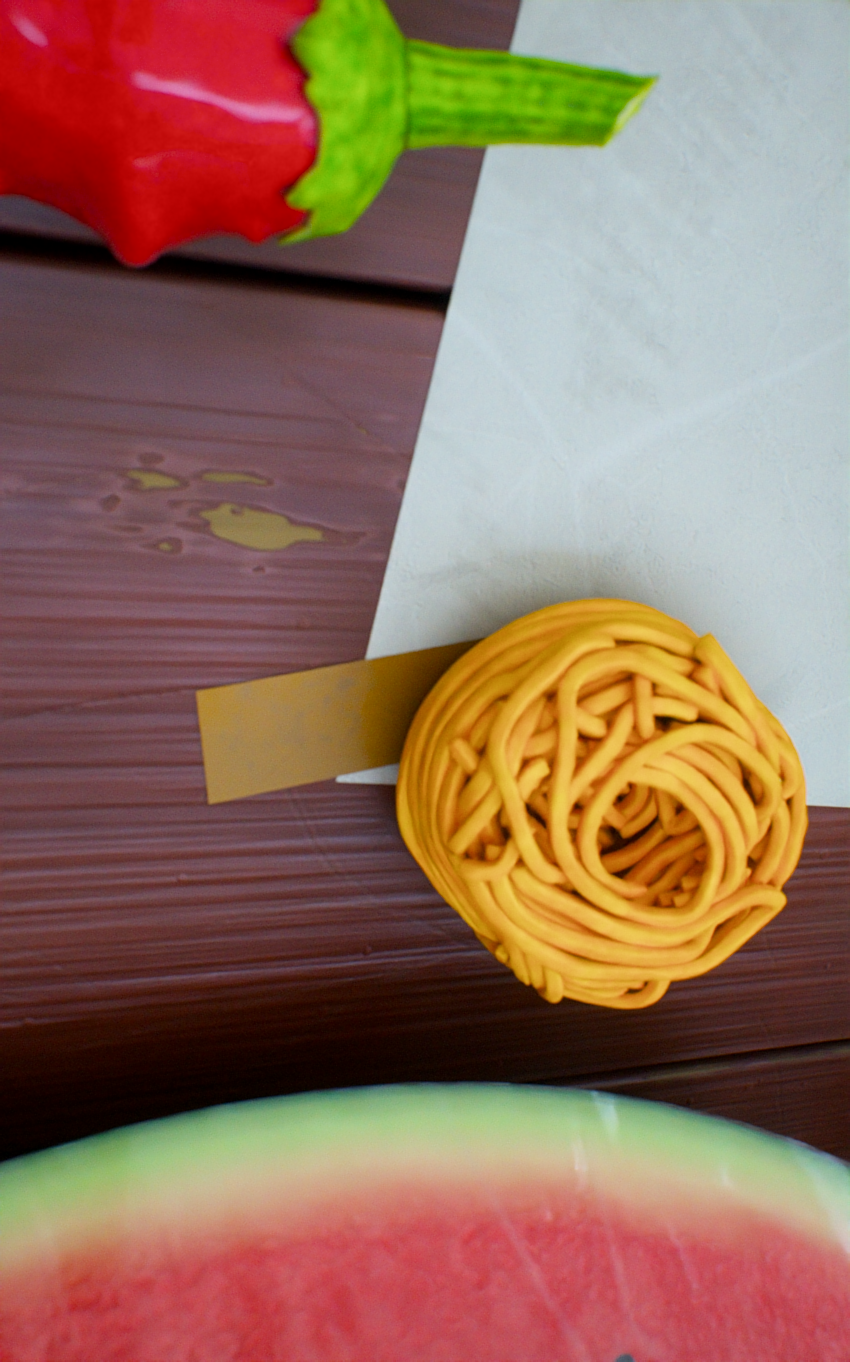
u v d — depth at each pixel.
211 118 0.124
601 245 0.183
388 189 0.169
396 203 0.170
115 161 0.125
